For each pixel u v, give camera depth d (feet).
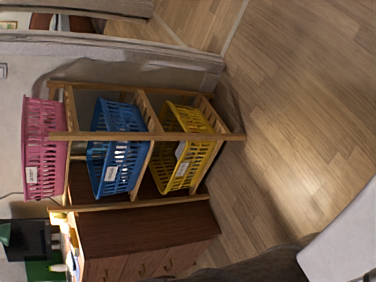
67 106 3.567
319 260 0.591
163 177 5.141
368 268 0.472
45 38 3.451
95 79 4.159
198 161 4.837
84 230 4.038
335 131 3.099
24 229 5.010
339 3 2.885
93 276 4.179
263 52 4.111
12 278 5.935
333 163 3.119
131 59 4.134
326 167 3.207
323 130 3.252
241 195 4.558
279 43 3.825
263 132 4.158
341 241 0.544
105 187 4.499
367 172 2.705
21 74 3.563
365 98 2.724
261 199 4.170
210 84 5.068
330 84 3.138
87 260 3.640
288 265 2.375
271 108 4.014
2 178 4.612
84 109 4.437
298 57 3.549
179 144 5.270
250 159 4.394
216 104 5.137
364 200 0.504
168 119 4.997
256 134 4.284
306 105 3.475
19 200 5.160
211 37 5.236
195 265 5.678
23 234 5.093
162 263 4.750
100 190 4.073
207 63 4.724
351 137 2.903
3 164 4.425
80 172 4.859
